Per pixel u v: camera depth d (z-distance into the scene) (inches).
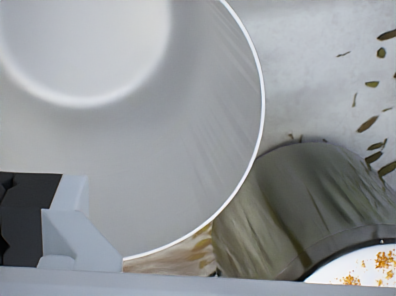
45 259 5.15
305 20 13.03
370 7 13.16
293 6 12.90
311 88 13.52
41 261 5.13
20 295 4.30
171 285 4.47
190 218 9.19
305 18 13.02
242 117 9.28
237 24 8.25
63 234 5.48
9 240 5.98
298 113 13.66
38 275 4.50
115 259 5.19
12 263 6.07
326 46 13.28
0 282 4.39
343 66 13.47
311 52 13.27
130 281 4.49
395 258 10.39
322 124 13.82
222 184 9.17
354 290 4.53
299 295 4.43
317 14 13.03
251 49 8.23
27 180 6.24
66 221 5.66
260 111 8.57
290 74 13.35
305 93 13.54
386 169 14.38
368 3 13.12
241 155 9.03
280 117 13.62
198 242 14.24
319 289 4.52
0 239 6.15
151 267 14.29
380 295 4.49
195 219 9.11
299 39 13.14
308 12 12.99
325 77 13.49
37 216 5.88
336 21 13.14
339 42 13.29
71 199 5.98
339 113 13.80
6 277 4.46
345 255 10.36
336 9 13.06
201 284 4.50
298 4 12.91
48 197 6.00
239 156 9.08
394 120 14.05
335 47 13.31
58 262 5.13
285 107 13.57
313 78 13.46
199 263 14.39
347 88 13.65
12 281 4.41
